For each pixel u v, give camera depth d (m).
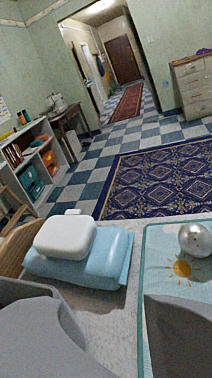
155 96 3.578
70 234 0.286
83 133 3.784
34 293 0.217
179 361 0.057
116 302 0.237
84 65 5.009
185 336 0.056
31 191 2.063
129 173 2.060
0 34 2.644
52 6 3.011
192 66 2.307
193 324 0.054
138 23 2.724
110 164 2.422
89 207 1.790
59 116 2.784
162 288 0.207
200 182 1.488
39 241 0.295
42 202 2.129
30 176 2.160
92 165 2.592
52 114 2.923
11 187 1.940
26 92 2.901
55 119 2.680
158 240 0.267
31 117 2.870
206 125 2.313
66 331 0.186
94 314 0.234
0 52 2.570
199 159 1.766
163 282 0.212
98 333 0.216
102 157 2.700
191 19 2.477
